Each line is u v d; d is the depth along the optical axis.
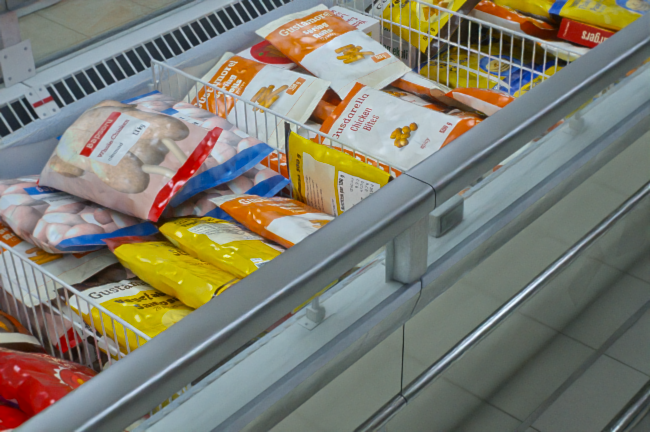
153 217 1.746
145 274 1.664
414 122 1.964
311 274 1.304
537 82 2.339
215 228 1.756
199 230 1.737
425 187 1.444
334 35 2.289
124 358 1.182
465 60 2.509
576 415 2.368
